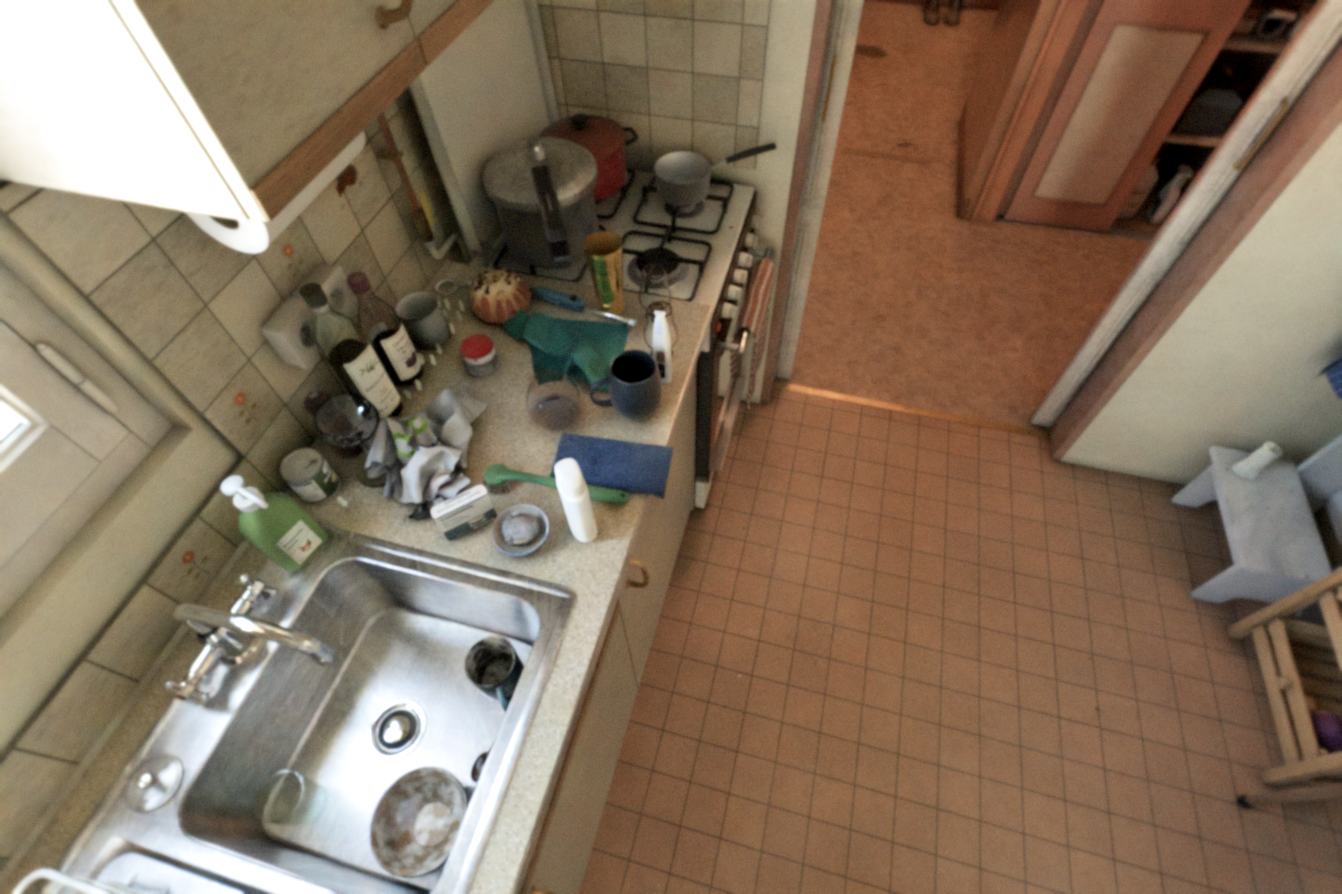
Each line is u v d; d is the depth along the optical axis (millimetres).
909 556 1990
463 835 802
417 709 1050
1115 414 1960
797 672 1794
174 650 947
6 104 559
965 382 2390
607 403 1154
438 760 1006
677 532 1777
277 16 561
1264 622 1727
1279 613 1678
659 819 1596
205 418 934
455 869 782
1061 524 2043
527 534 1007
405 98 1204
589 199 1372
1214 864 1522
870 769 1651
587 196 1360
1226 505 1794
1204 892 1491
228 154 542
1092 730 1694
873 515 2075
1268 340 1642
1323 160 1305
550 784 840
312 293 956
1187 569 1947
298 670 995
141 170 580
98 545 832
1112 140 2561
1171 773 1633
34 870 793
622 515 1062
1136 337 1785
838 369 2440
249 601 949
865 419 2300
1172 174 3109
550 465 1123
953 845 1553
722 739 1699
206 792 869
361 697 1064
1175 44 2273
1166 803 1595
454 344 1297
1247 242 1467
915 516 2070
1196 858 1529
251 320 973
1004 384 2380
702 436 1759
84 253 737
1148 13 2226
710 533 2050
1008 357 2457
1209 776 1627
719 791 1629
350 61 650
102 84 514
